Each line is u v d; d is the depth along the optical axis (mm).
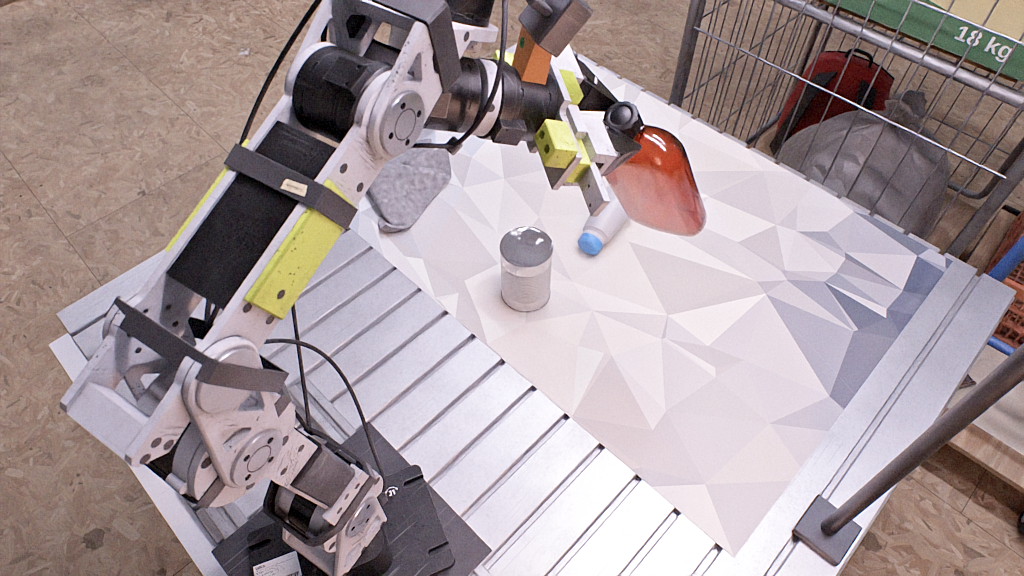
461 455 872
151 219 2193
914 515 1587
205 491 413
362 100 389
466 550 751
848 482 835
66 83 2658
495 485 847
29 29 2905
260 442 425
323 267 1052
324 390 917
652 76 2672
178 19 2946
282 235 376
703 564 786
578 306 1004
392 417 892
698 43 2817
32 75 2694
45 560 1526
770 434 875
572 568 773
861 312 996
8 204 2239
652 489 831
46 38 2860
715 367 938
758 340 966
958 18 1044
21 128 2486
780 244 1079
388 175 1119
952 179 2303
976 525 1571
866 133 1471
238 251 381
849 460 865
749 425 883
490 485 835
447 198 1145
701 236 1090
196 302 416
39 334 1913
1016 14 1020
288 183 385
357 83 383
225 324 364
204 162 2364
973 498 1611
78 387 367
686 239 1086
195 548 790
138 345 391
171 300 398
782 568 772
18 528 1571
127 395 913
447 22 405
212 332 363
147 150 2405
